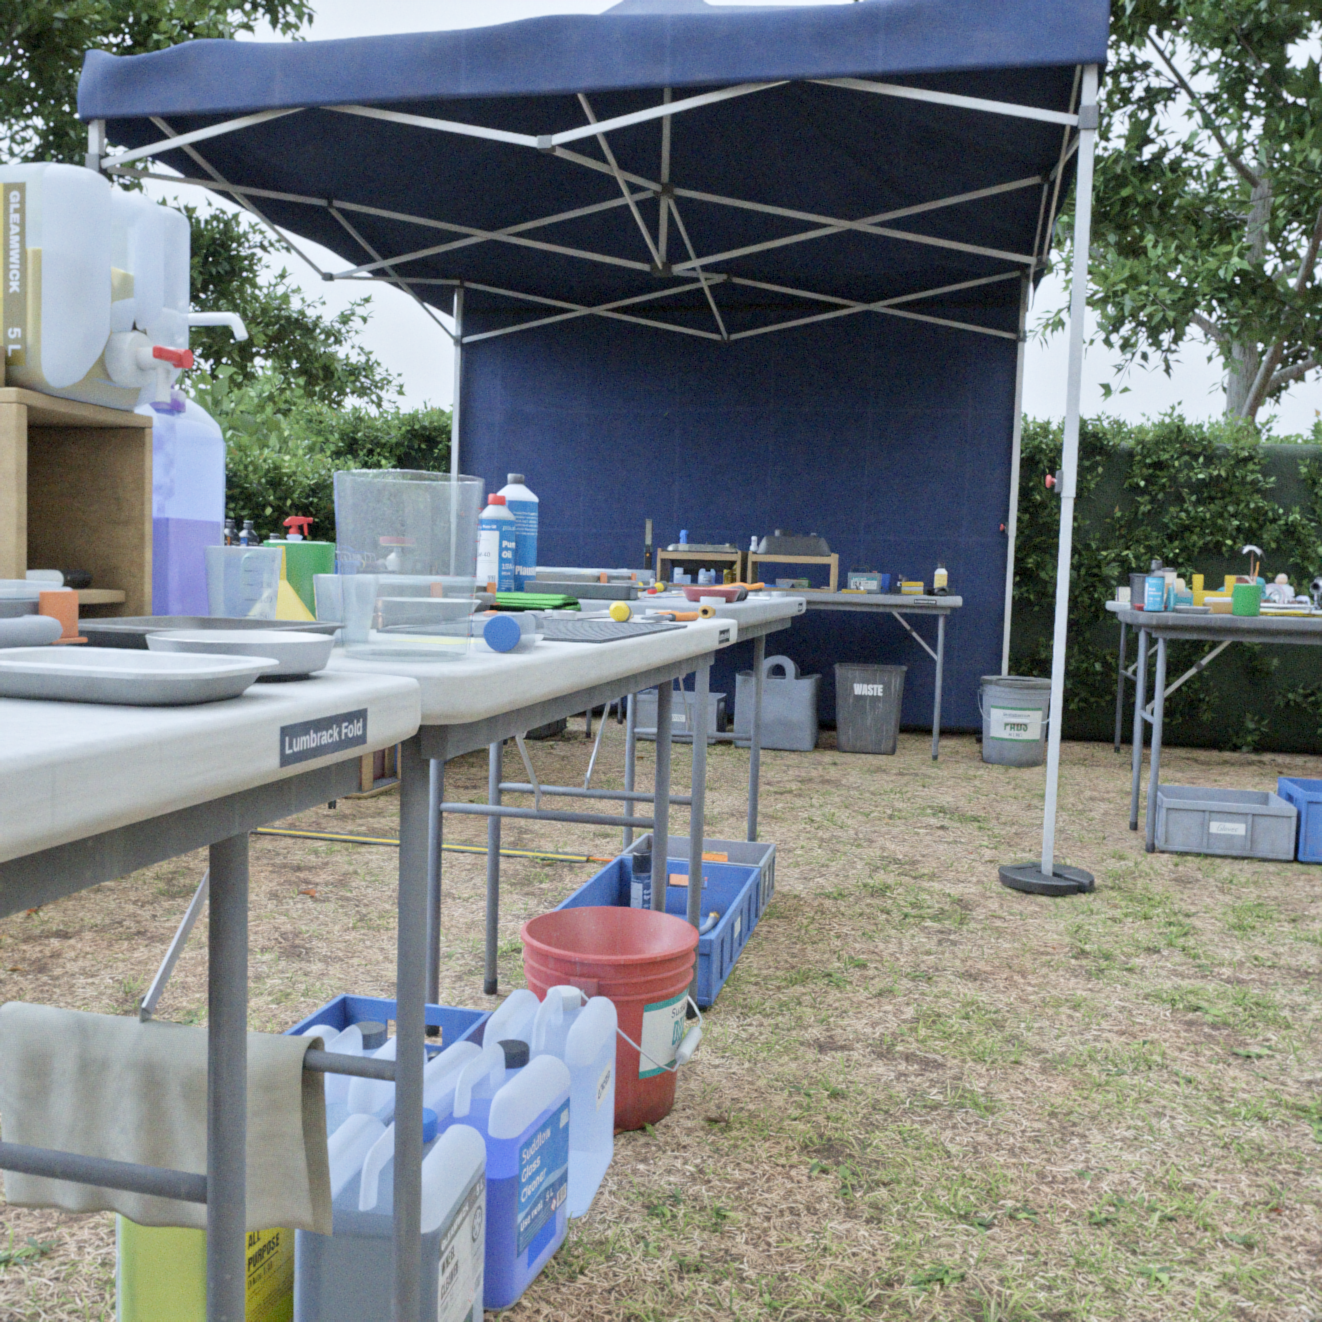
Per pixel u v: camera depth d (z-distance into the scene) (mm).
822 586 6258
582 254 5053
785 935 2822
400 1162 1006
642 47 3426
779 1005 2351
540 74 3513
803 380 6387
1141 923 3020
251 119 3741
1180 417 6253
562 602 2027
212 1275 804
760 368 6433
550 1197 1443
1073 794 4844
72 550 1166
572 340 6649
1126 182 15715
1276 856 3733
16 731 525
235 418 14492
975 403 6199
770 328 6371
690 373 6516
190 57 3743
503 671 967
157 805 547
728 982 2482
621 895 2928
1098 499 6369
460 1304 1231
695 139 5552
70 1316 1321
